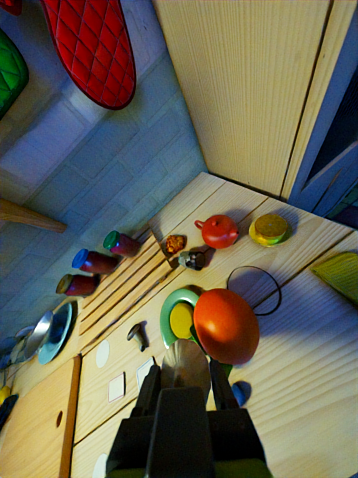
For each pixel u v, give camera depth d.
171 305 0.279
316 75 0.143
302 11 0.122
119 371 0.284
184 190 0.499
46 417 0.300
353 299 0.158
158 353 0.260
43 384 0.357
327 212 0.728
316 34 0.125
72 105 0.259
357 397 0.136
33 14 0.189
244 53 0.177
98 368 0.315
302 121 0.180
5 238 0.339
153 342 0.276
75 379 0.322
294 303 0.194
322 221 0.225
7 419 0.394
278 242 0.232
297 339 0.175
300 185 0.282
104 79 0.224
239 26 0.163
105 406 0.263
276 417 0.155
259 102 0.205
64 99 0.250
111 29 0.198
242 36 0.167
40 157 0.280
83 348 0.346
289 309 0.193
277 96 0.182
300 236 0.231
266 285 0.222
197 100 0.304
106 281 0.430
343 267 0.175
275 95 0.183
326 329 0.167
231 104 0.244
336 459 0.126
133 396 0.245
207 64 0.227
